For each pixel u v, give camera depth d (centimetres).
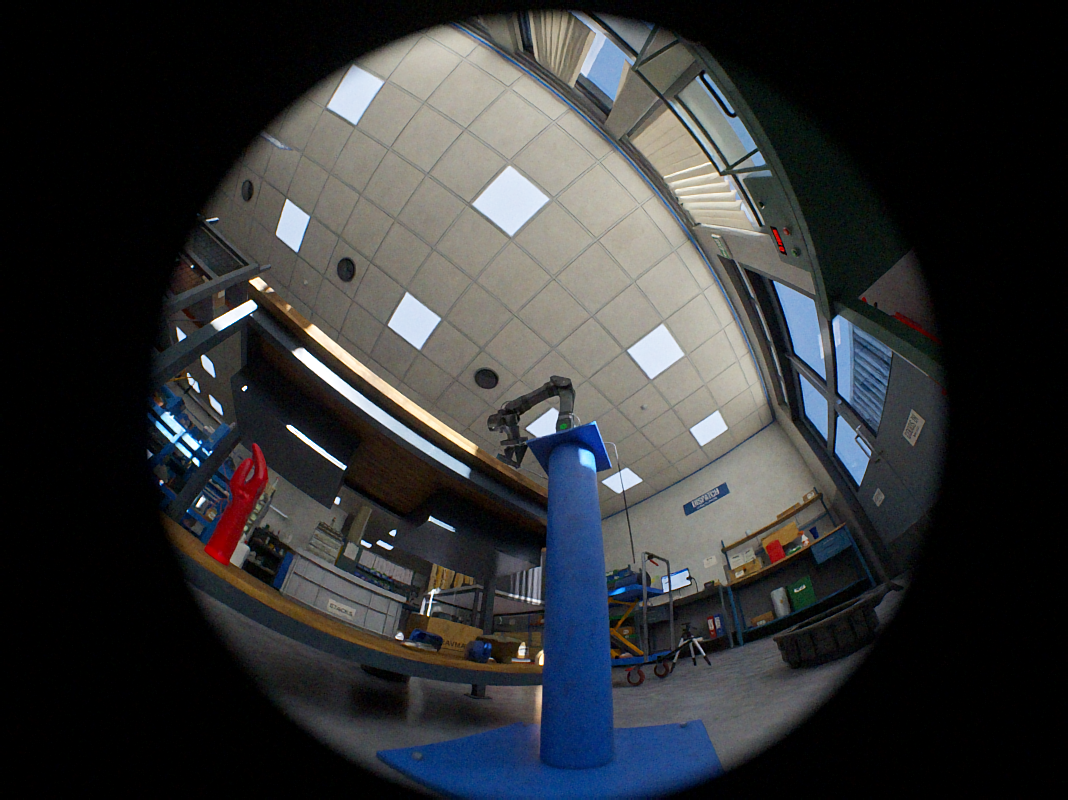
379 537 745.4
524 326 302.1
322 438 67.4
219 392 364.2
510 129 161.8
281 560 393.9
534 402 121.8
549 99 140.4
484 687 81.8
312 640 26.3
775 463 340.9
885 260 30.5
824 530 222.6
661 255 241.3
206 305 76.7
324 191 175.2
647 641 126.5
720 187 118.8
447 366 336.4
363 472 95.9
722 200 128.1
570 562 56.2
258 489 40.6
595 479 79.1
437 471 91.1
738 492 371.1
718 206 140.6
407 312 287.0
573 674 36.0
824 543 184.9
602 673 36.6
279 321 52.6
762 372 317.1
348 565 387.9
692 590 327.7
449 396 366.8
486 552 98.0
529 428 399.8
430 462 78.8
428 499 96.5
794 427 286.4
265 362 61.2
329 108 110.4
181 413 136.5
